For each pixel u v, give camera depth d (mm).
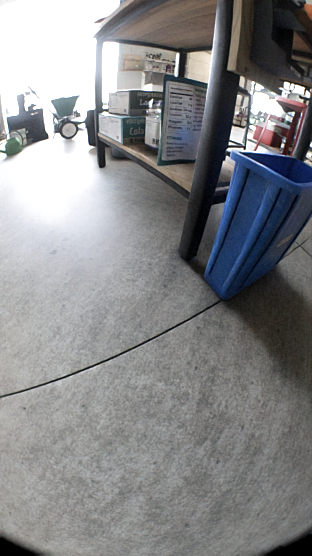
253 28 131
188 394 367
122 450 270
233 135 2984
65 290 534
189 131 507
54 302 503
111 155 1396
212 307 529
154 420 324
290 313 517
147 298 538
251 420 312
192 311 518
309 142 520
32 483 159
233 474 218
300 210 346
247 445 268
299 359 409
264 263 479
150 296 543
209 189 448
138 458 259
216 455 261
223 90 262
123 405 343
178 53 772
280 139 2320
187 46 680
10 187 1017
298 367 393
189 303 535
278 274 630
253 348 443
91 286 552
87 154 1425
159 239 712
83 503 154
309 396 327
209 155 377
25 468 185
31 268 579
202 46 636
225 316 510
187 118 474
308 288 590
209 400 356
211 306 541
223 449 270
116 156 1364
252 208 336
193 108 454
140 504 171
